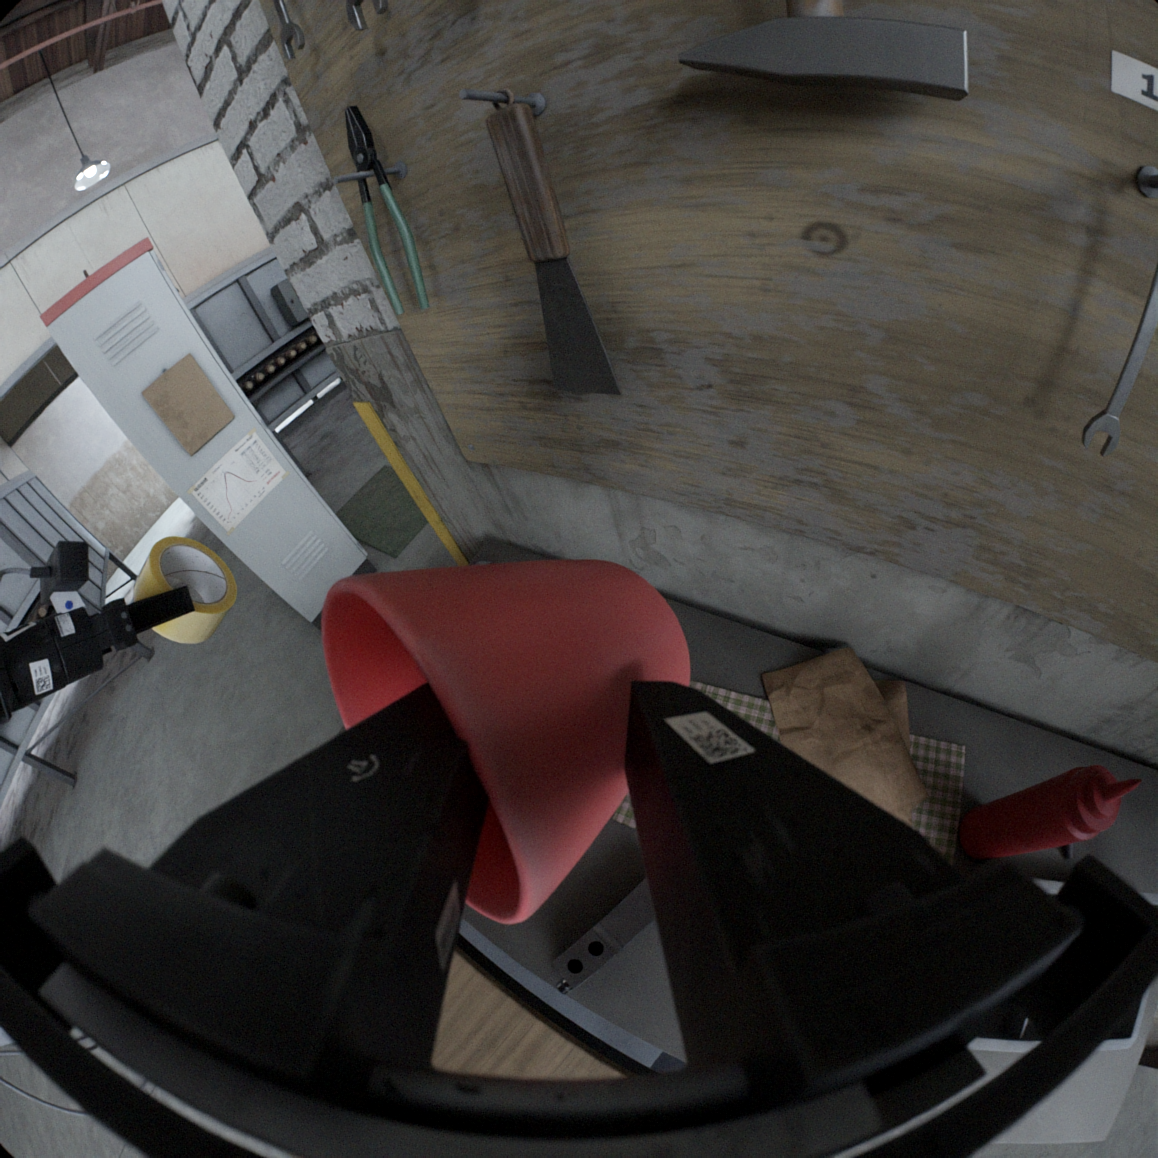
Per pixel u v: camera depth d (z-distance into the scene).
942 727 0.342
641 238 0.206
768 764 0.063
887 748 0.330
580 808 0.083
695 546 0.444
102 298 0.627
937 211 0.111
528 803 0.071
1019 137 0.059
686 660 0.142
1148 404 0.090
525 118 0.142
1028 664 0.276
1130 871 0.155
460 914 0.054
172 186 1.239
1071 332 0.104
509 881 0.107
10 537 1.135
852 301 0.174
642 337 0.266
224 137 0.226
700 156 0.150
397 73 0.146
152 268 0.728
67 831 1.348
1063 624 0.225
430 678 0.071
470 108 0.164
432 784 0.055
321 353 2.849
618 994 0.273
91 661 0.190
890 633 0.370
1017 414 0.155
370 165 0.195
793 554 0.372
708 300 0.220
